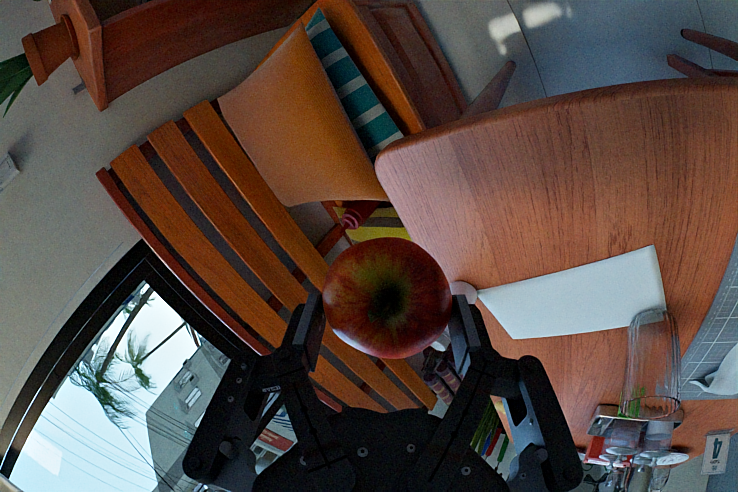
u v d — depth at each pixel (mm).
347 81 483
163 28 390
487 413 1426
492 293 313
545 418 72
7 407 219
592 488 1928
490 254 274
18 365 284
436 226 293
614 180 146
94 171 474
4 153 268
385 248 127
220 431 77
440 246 311
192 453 68
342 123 466
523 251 245
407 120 558
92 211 477
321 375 892
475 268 302
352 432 80
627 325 208
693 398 170
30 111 308
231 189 749
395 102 541
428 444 69
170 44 471
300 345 115
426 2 639
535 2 470
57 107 369
